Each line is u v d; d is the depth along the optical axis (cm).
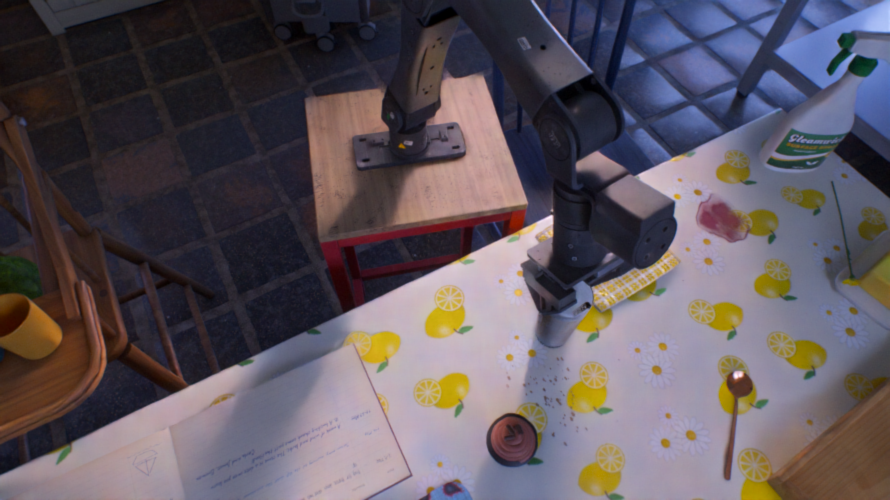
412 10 64.4
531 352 80.9
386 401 76.6
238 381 77.7
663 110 215.6
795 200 96.9
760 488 71.6
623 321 83.8
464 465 72.4
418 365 79.5
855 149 206.6
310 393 76.0
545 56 53.2
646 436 74.8
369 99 104.9
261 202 188.1
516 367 79.6
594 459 73.1
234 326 163.8
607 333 82.7
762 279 88.2
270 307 167.3
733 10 250.6
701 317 84.4
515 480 71.5
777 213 95.3
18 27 234.4
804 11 251.3
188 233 180.9
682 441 74.6
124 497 68.6
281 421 73.9
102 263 110.3
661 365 80.2
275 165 196.9
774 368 80.3
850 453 73.4
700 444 74.4
